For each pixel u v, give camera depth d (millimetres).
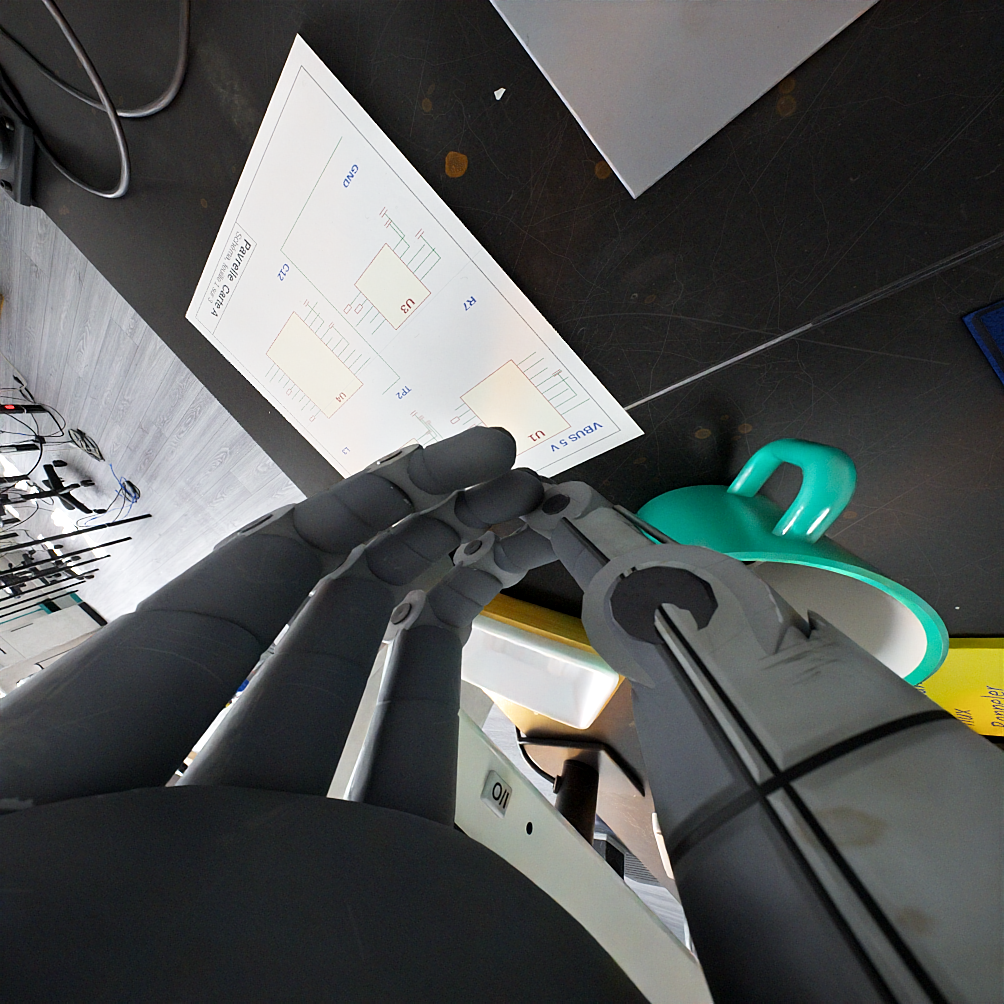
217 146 186
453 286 172
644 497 185
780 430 148
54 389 1881
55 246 1338
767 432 150
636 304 147
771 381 142
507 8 121
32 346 1759
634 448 175
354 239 180
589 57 119
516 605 240
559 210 143
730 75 109
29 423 2225
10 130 225
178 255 230
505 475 74
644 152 125
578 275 151
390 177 160
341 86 151
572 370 168
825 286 124
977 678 156
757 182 119
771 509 127
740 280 132
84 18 182
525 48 124
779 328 134
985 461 129
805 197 116
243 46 160
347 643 54
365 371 215
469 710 1341
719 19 105
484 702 1422
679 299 141
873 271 118
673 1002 144
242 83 167
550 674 247
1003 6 89
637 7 110
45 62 202
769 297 131
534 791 149
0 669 3317
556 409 180
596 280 149
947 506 139
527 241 152
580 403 174
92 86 198
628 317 151
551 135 133
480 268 163
